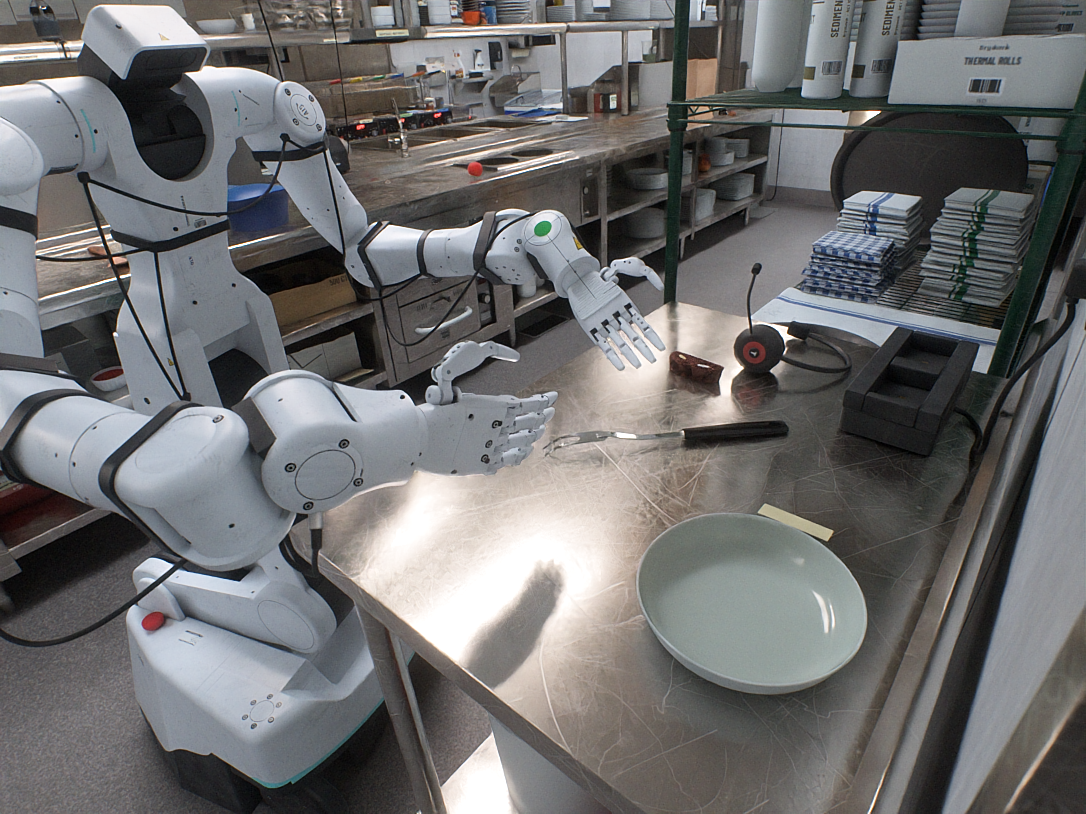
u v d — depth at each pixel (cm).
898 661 50.0
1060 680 17.1
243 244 189.4
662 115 422.1
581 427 83.0
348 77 525.1
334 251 237.3
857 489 69.0
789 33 112.1
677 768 43.6
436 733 140.0
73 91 68.2
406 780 131.1
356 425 43.9
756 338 90.4
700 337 105.5
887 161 217.5
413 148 314.1
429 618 56.4
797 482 70.6
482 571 61.1
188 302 87.4
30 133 63.9
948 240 169.9
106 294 165.1
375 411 47.1
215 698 108.1
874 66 98.5
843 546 61.5
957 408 79.7
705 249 443.9
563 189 300.1
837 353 97.9
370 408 47.3
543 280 325.6
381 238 108.5
